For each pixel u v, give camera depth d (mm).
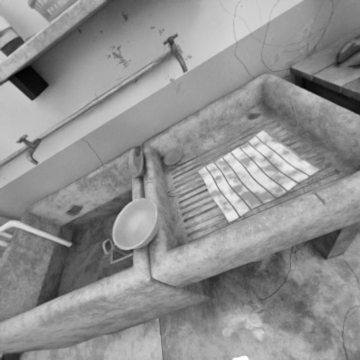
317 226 492
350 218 499
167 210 748
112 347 1243
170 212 773
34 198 1166
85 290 590
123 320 826
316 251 1061
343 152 589
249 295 1078
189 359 1026
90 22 654
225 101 906
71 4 513
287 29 791
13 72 566
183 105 935
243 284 1124
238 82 909
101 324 794
